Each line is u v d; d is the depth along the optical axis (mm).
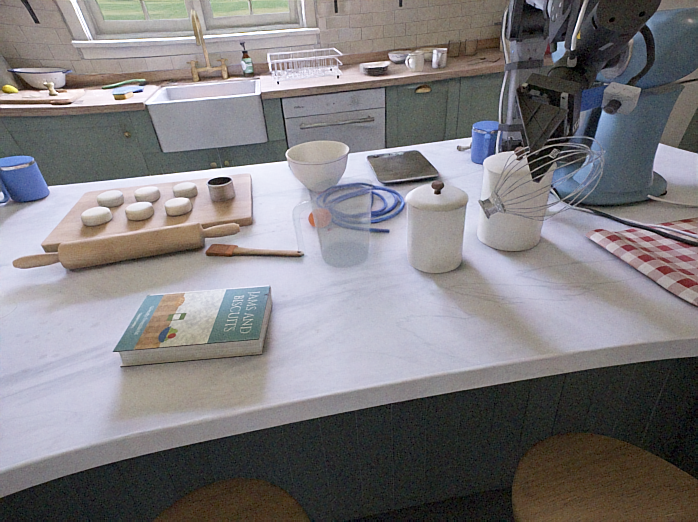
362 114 2545
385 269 822
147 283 838
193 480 1100
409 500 1319
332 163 1087
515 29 877
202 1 2710
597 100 622
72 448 546
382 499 1292
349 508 1286
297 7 2801
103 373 645
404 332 670
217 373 626
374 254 870
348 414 1080
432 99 2594
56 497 1032
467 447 1235
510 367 610
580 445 791
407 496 1307
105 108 2286
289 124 2502
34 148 2379
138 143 2434
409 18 2876
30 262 872
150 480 1070
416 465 1237
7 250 988
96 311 774
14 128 2315
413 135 2685
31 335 733
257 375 617
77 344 704
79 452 547
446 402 1121
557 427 1254
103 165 2471
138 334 661
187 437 569
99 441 549
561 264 799
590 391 1193
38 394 624
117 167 2488
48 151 2394
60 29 2621
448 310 708
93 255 877
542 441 799
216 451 1062
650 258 760
